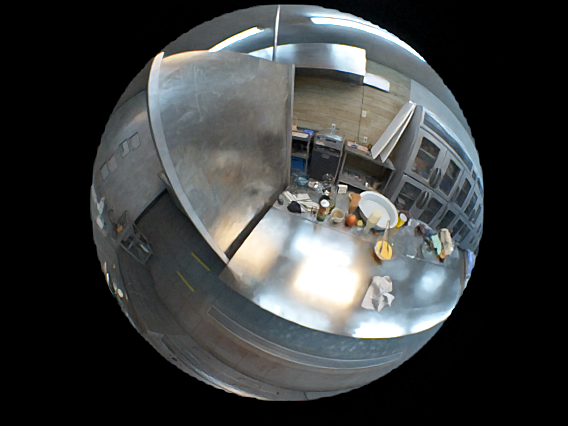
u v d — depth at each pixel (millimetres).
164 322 408
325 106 2010
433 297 298
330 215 911
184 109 225
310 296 537
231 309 992
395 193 1602
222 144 426
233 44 760
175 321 587
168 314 594
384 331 306
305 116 2323
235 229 687
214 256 1425
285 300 522
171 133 226
